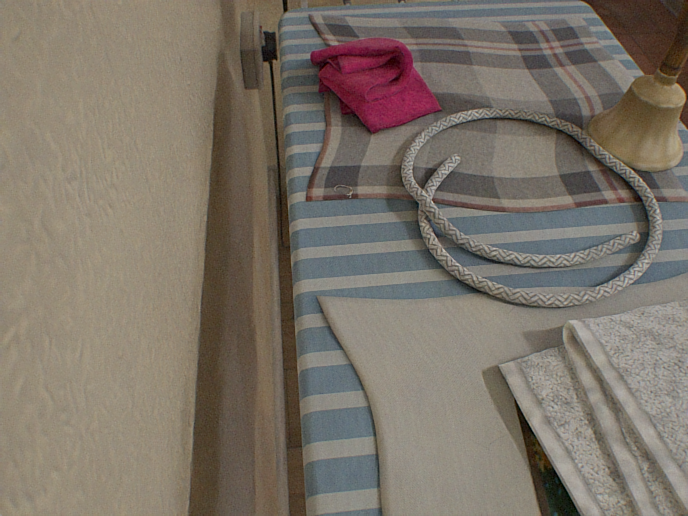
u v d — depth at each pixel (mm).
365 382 368
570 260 425
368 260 434
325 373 373
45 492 182
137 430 284
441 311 403
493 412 355
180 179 437
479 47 629
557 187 485
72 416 209
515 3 698
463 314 401
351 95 540
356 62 540
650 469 318
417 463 334
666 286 418
